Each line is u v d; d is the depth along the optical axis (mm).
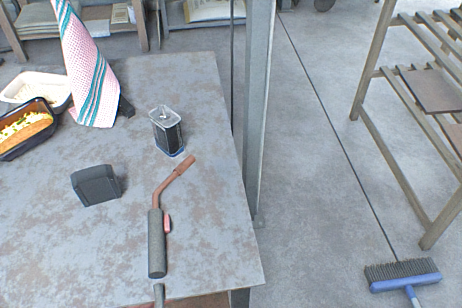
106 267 734
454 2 3241
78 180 747
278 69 2605
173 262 740
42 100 970
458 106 1777
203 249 759
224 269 730
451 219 1499
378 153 2079
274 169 2006
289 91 2444
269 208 1841
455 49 1593
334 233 1747
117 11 2827
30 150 942
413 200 1707
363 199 1874
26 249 761
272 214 1818
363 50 2756
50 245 766
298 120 2260
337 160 2046
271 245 1708
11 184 871
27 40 2869
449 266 1636
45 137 929
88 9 2862
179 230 788
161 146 922
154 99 1072
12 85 1051
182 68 1171
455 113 1773
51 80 1086
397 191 1906
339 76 2548
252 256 748
